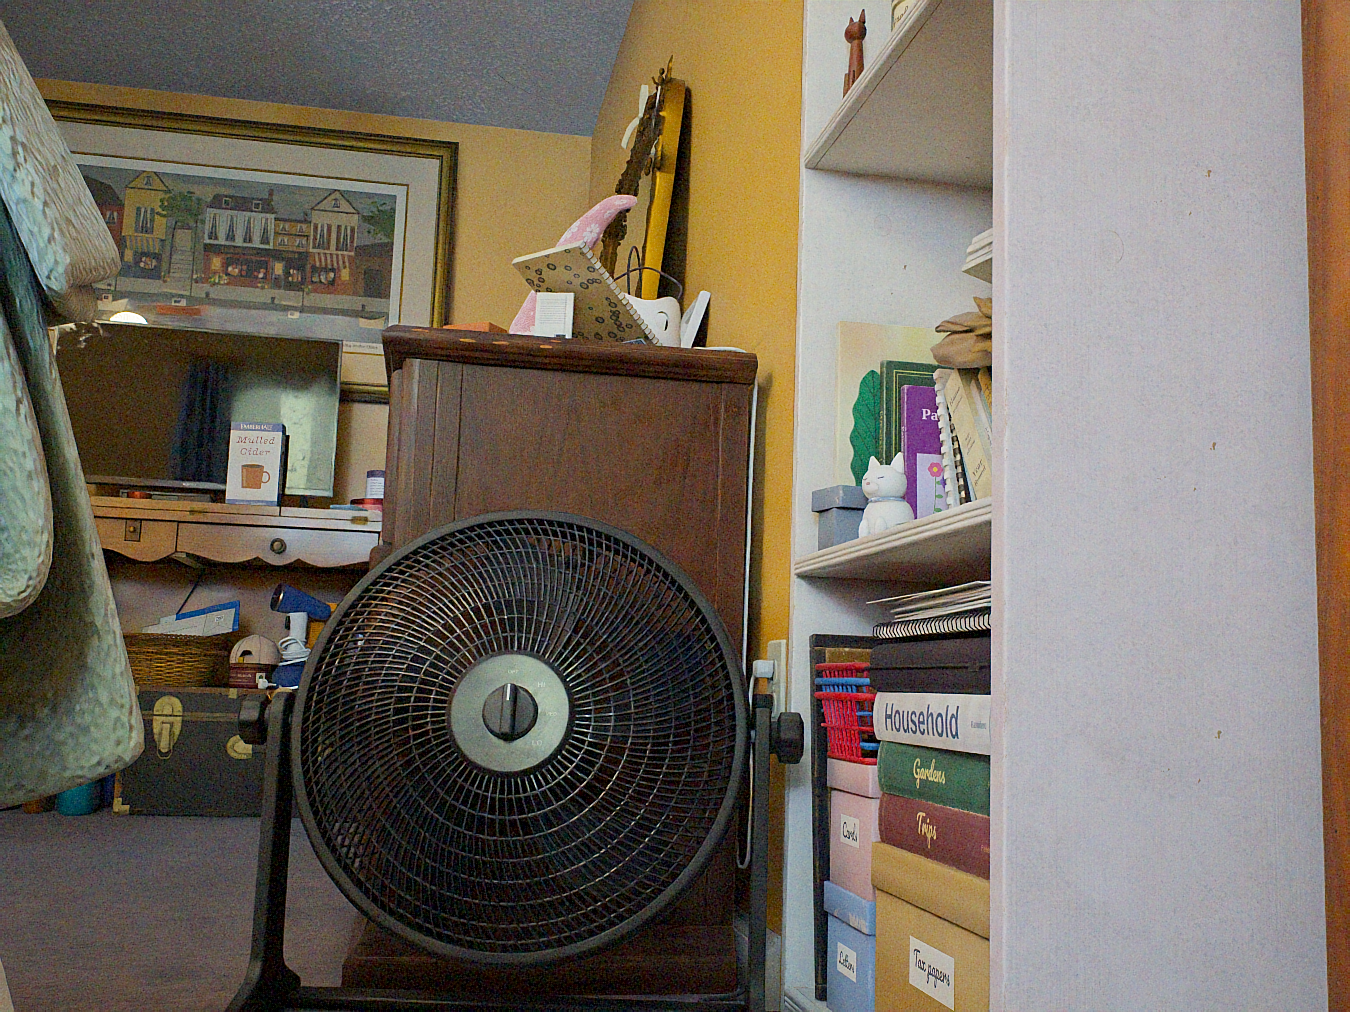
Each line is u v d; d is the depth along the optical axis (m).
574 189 4.110
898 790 1.217
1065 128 1.025
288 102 3.967
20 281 0.434
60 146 0.442
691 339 2.117
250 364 3.579
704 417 1.688
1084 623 0.978
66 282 0.380
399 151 3.996
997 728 0.969
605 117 3.790
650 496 1.663
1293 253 1.048
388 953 1.523
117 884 2.222
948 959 1.081
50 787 0.449
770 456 1.691
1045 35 1.031
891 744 1.242
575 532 1.454
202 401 3.542
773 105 1.785
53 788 0.449
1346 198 1.011
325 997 1.432
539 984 1.542
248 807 3.316
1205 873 0.972
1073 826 0.958
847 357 1.574
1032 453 0.987
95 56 3.712
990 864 0.968
